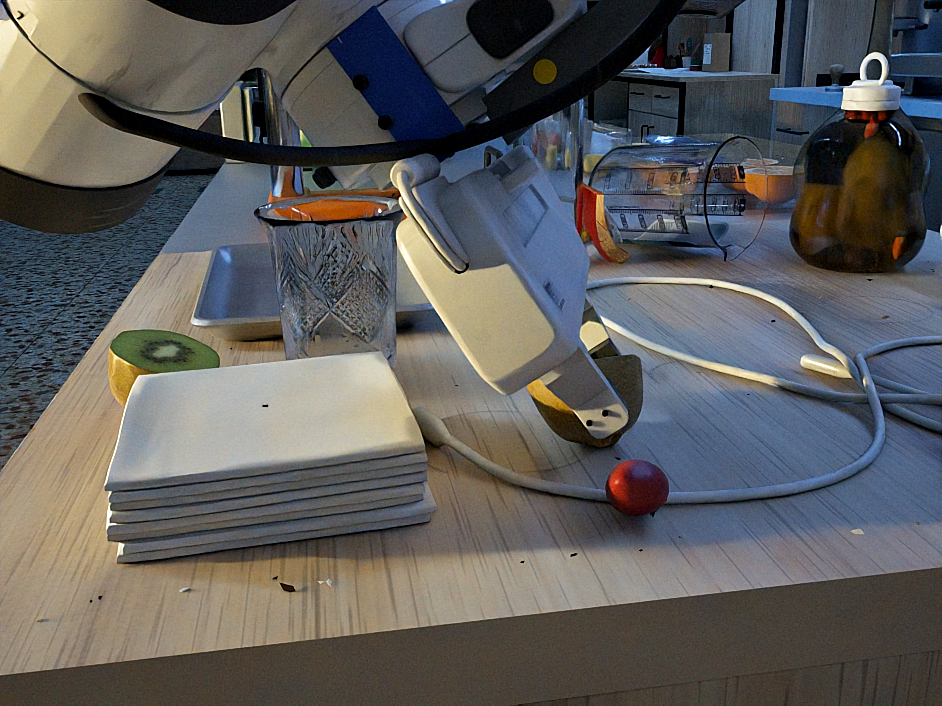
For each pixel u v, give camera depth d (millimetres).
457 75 361
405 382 514
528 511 370
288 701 299
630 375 405
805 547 339
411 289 674
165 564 338
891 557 331
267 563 337
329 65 363
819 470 399
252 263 785
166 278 762
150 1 283
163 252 860
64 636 297
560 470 404
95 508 380
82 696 286
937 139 2507
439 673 305
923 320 603
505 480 396
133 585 325
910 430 437
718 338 577
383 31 356
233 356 565
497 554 339
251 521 345
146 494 330
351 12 357
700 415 460
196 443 358
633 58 318
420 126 364
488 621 301
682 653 318
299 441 358
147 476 332
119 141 336
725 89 4543
